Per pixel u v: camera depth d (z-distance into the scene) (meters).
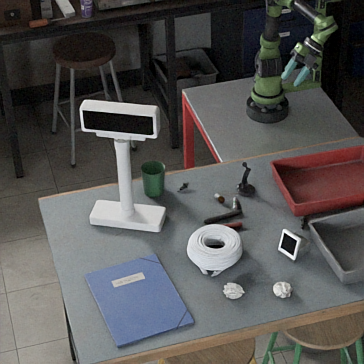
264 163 3.215
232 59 4.622
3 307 3.748
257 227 2.935
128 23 4.141
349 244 2.853
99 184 4.403
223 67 4.813
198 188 3.109
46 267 3.937
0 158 4.600
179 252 2.849
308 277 2.742
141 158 4.567
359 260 2.793
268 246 2.860
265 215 2.983
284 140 3.473
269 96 3.535
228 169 3.192
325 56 4.555
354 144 3.294
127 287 2.717
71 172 4.488
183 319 2.605
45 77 4.939
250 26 4.347
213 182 3.134
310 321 2.629
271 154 3.259
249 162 3.222
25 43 4.788
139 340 2.554
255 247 2.858
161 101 4.692
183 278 2.753
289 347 3.270
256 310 2.637
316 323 2.945
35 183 4.424
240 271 2.771
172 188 3.113
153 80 4.863
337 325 2.936
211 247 2.863
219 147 3.448
